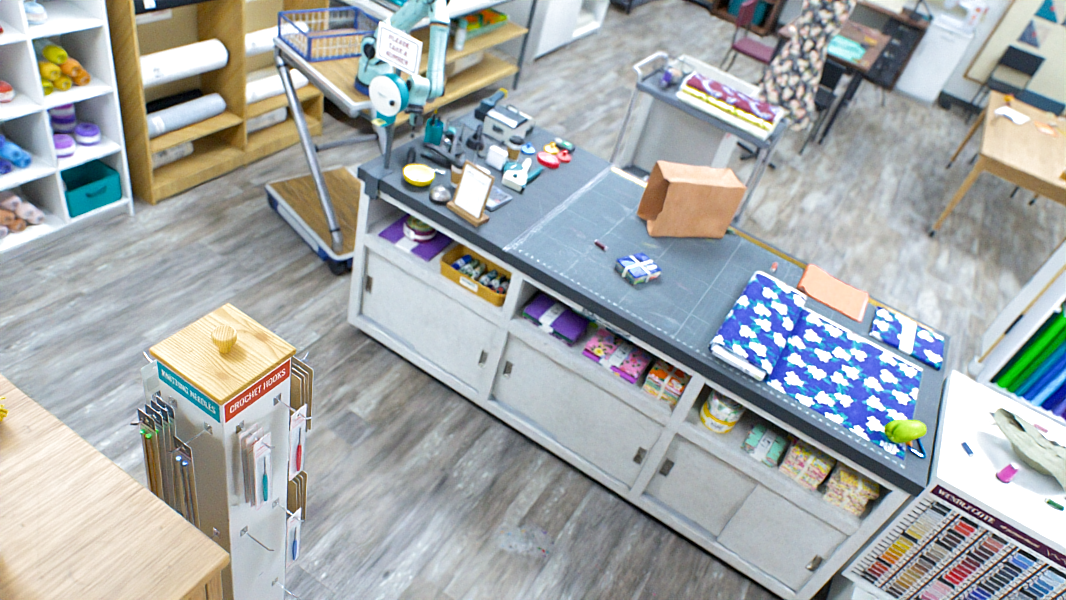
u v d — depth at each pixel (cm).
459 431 319.2
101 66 324.1
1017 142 560.4
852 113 748.3
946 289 519.4
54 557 103.3
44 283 324.5
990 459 241.8
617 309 258.9
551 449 311.2
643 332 255.2
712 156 482.7
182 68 362.4
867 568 261.5
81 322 313.3
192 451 145.0
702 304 273.5
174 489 151.3
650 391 274.0
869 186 621.4
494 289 295.8
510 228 280.4
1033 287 442.9
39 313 311.5
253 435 136.0
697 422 270.1
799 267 310.7
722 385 249.0
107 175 360.7
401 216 321.6
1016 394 427.8
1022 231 628.0
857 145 685.3
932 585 251.1
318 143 464.2
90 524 107.9
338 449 297.1
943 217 561.8
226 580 170.0
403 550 271.0
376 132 381.2
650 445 284.3
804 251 510.9
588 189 316.8
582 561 285.7
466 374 319.2
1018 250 597.3
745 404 250.0
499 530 287.2
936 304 500.3
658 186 304.2
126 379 297.3
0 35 280.4
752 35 868.1
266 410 143.5
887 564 257.9
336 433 302.7
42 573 101.3
